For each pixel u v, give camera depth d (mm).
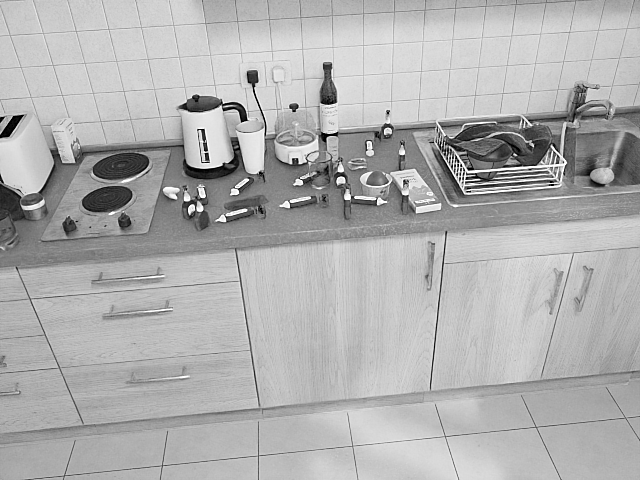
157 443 2083
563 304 1862
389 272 1719
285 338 1833
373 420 2132
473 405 2171
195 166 1815
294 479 1947
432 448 2026
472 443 2037
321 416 2155
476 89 2030
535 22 1915
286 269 1677
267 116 2014
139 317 1728
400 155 1784
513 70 2003
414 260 1702
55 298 1659
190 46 1856
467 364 1982
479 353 1956
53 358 1789
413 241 1662
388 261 1695
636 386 2217
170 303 1709
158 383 1894
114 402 1926
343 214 1623
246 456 2027
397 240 1655
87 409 1933
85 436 2105
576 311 1885
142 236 1568
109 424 2082
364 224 1578
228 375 1904
